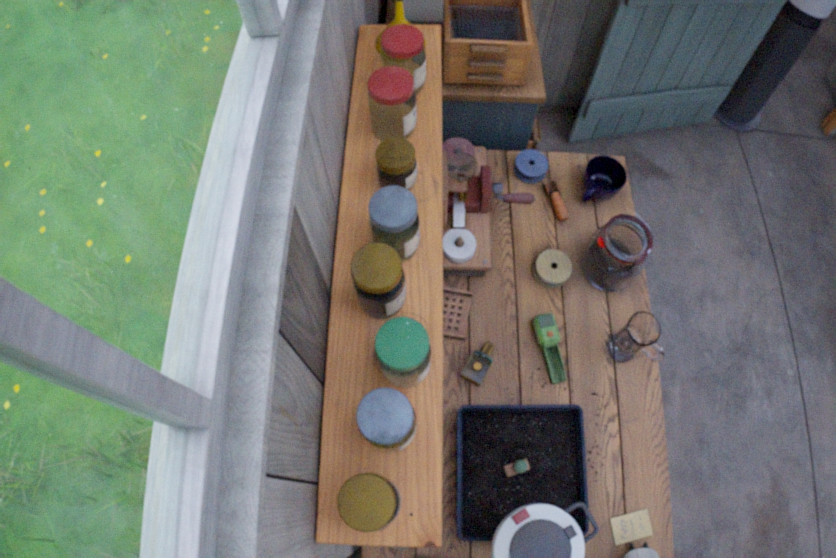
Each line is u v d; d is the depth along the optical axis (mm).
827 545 1659
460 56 1242
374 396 620
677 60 1962
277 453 502
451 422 1142
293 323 575
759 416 1883
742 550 1680
